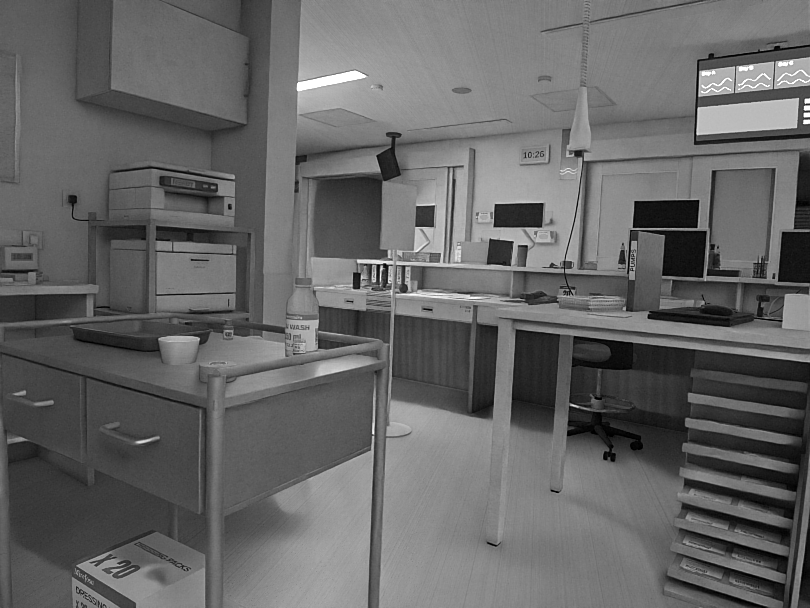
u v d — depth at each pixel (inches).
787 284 125.73
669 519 94.35
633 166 226.82
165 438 31.49
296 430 35.67
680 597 70.68
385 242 131.59
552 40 148.20
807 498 61.85
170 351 37.01
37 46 103.82
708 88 148.30
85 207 113.67
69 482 98.25
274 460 34.16
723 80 145.97
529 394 170.25
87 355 38.91
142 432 32.62
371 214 427.35
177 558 49.01
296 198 341.83
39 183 106.28
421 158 281.18
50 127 107.00
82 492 94.53
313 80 191.73
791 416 66.60
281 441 34.57
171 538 57.01
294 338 40.62
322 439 37.98
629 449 131.06
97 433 35.18
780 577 65.25
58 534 80.08
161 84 109.68
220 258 114.12
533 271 167.41
